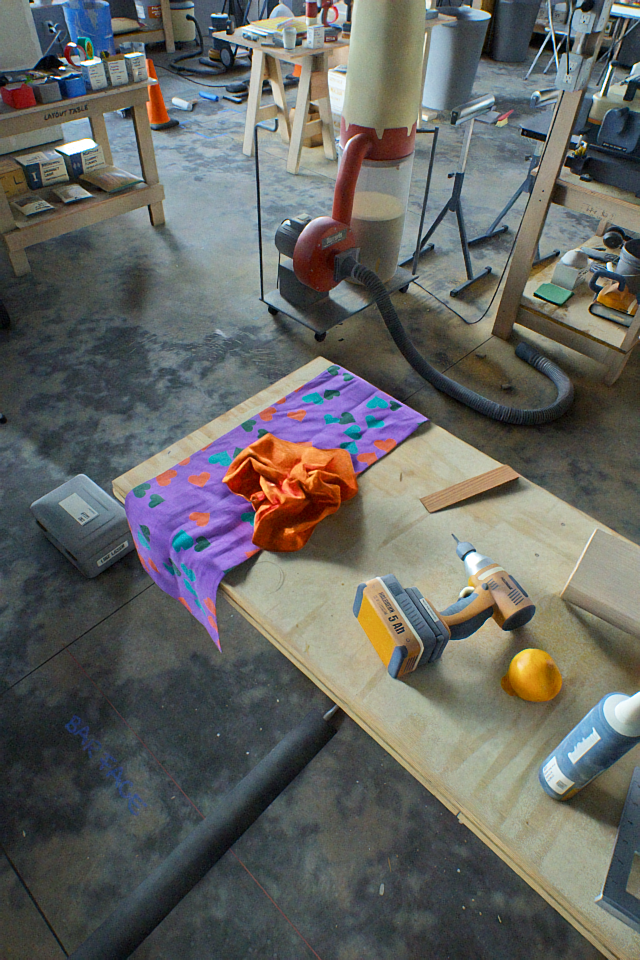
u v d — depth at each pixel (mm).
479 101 2937
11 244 3238
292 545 1009
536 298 3024
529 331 3180
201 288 3372
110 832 1560
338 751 1713
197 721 1758
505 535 1051
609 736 619
